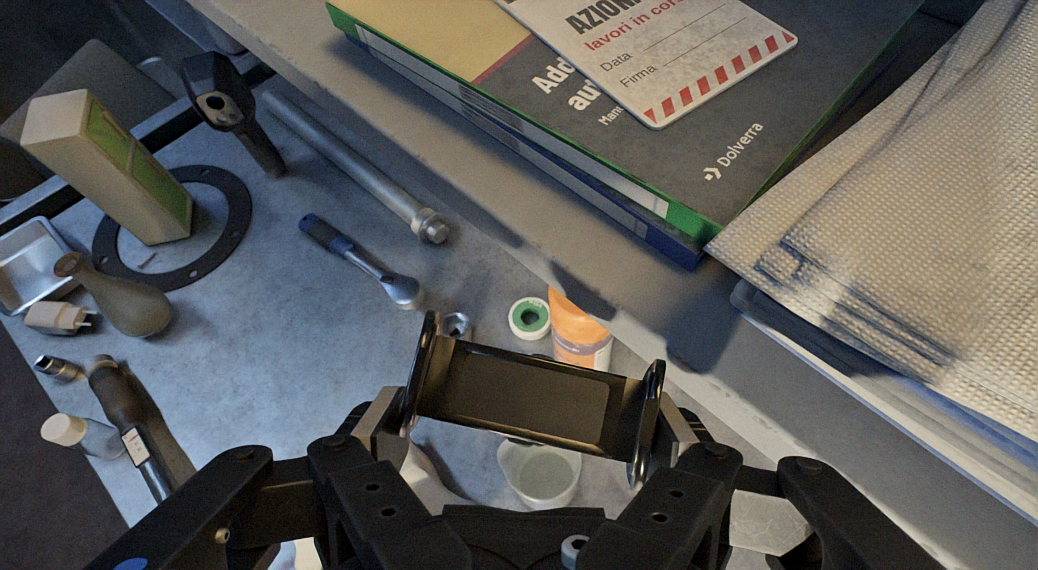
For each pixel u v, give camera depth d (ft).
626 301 0.655
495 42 0.768
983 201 0.488
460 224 2.600
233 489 0.358
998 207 0.484
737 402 0.593
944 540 0.515
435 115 0.823
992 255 0.464
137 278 2.603
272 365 2.344
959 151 0.515
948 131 0.527
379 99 0.849
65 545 4.999
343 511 0.317
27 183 3.706
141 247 2.700
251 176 2.856
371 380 2.275
